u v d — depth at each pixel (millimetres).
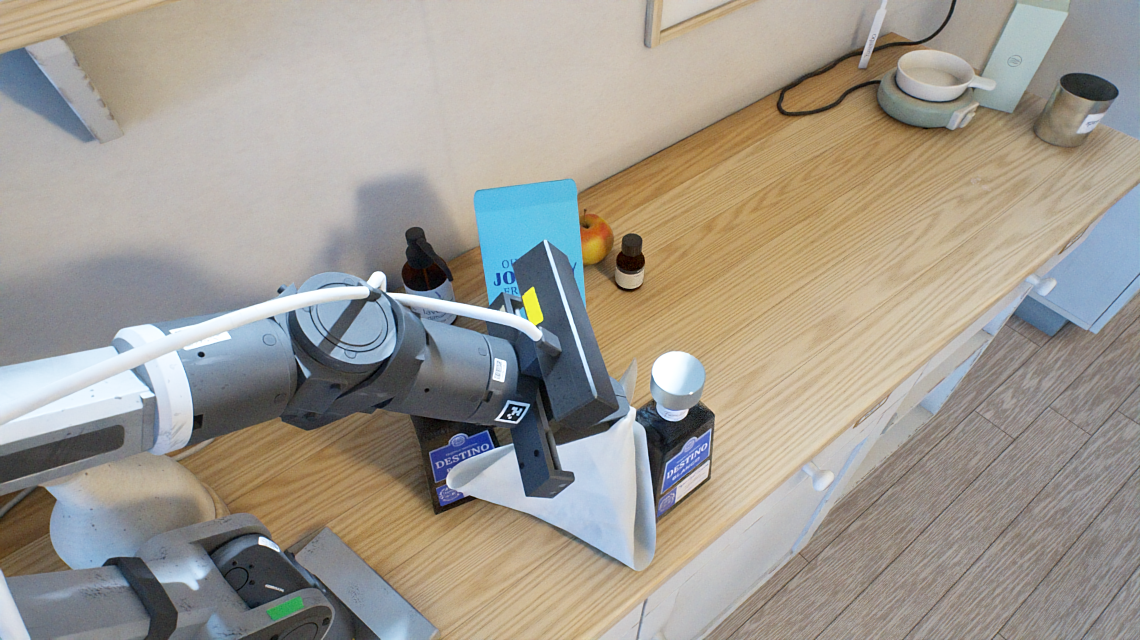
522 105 757
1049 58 1441
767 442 661
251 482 647
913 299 774
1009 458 1546
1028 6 901
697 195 900
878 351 728
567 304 400
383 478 646
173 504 533
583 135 851
